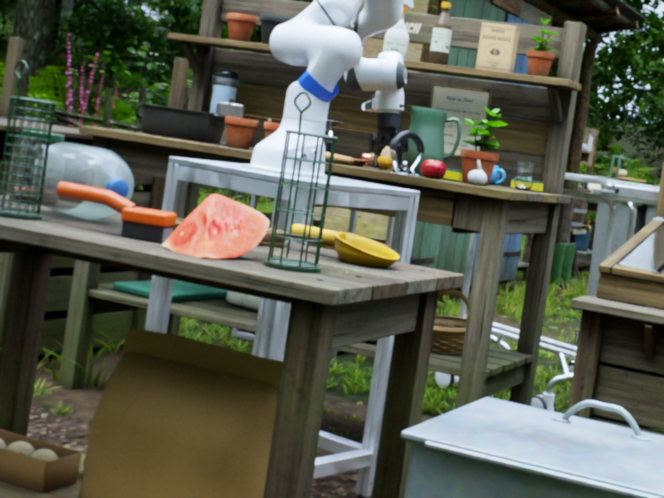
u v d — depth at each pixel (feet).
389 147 11.375
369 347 11.551
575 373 10.522
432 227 22.227
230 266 5.451
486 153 11.314
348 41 9.695
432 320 6.555
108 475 6.120
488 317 11.012
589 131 39.614
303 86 9.770
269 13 13.927
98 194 6.063
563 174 12.625
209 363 6.273
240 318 12.156
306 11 9.961
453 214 11.190
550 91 12.165
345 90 13.516
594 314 10.483
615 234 17.153
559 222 31.339
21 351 7.384
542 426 5.850
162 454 5.988
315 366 5.321
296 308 5.347
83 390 12.642
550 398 14.082
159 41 61.414
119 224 6.631
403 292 5.880
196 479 5.911
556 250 30.000
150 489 6.008
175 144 12.115
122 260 5.581
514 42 12.460
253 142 13.913
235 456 5.916
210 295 13.079
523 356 12.367
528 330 12.549
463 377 11.035
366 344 11.696
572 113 12.620
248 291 6.899
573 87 12.182
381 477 6.491
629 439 5.842
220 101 13.508
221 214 5.743
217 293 13.194
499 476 5.202
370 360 16.761
